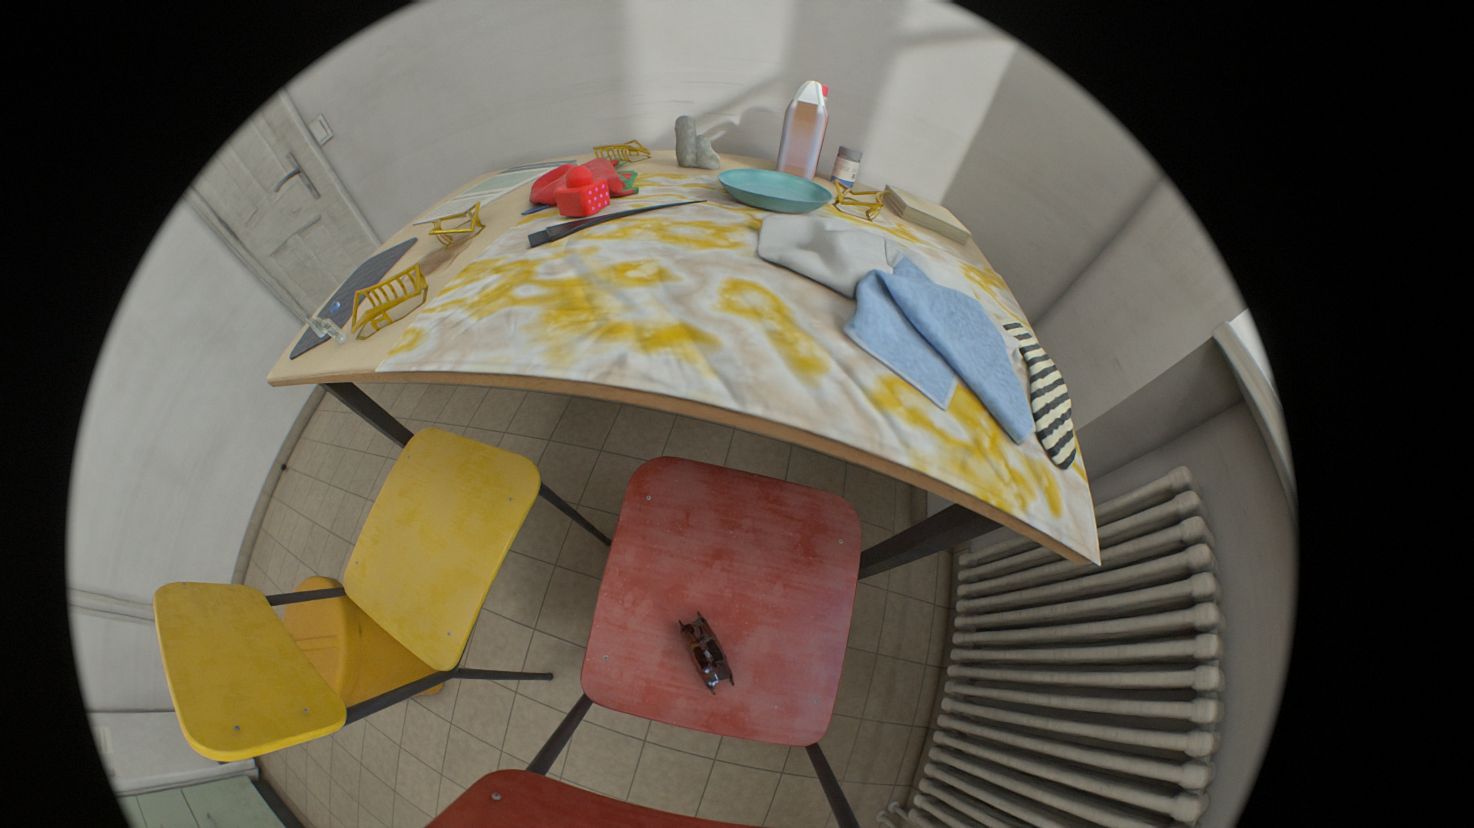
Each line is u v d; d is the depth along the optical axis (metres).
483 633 0.870
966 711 0.555
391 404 1.115
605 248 0.225
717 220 0.241
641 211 0.243
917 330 0.194
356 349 0.212
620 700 0.410
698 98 0.253
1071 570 0.393
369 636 0.567
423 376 0.206
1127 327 0.176
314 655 0.463
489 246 0.244
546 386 0.199
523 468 0.496
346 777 0.713
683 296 0.200
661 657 0.424
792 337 0.189
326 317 0.242
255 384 0.733
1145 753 0.160
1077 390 0.325
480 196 0.313
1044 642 0.432
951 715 0.613
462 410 1.077
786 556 0.456
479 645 0.861
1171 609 0.175
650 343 0.187
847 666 0.841
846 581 0.446
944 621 0.864
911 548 0.370
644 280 0.207
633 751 0.792
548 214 0.260
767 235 0.225
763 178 0.266
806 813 0.735
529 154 0.374
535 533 0.945
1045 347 0.393
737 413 0.182
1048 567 0.431
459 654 0.426
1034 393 0.181
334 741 0.747
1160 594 0.178
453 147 0.315
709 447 1.010
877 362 0.185
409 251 0.274
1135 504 0.251
